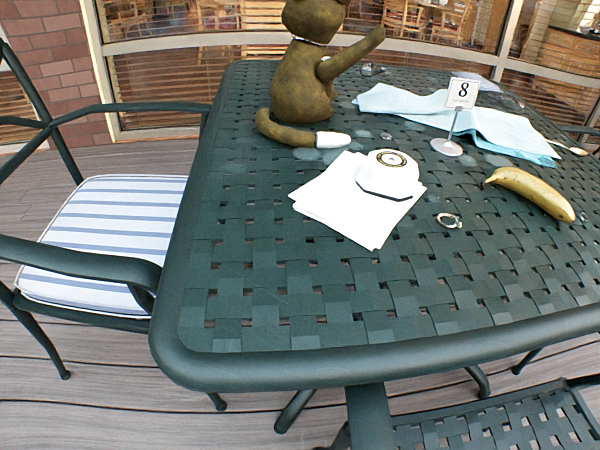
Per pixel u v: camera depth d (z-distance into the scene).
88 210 0.755
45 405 0.773
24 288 0.576
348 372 0.256
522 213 0.427
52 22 1.375
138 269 0.418
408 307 0.306
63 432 0.727
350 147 0.526
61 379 0.843
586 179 0.526
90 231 0.702
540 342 0.276
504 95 0.855
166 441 0.760
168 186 0.844
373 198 0.421
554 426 0.448
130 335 1.000
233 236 0.368
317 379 0.254
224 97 0.670
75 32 1.437
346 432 0.482
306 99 0.532
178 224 0.376
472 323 0.291
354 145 0.532
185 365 0.251
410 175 0.408
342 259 0.353
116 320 0.590
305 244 0.364
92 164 1.756
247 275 0.328
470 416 0.478
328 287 0.322
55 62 1.519
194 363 0.253
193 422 0.813
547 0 3.601
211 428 0.806
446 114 0.655
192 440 0.773
